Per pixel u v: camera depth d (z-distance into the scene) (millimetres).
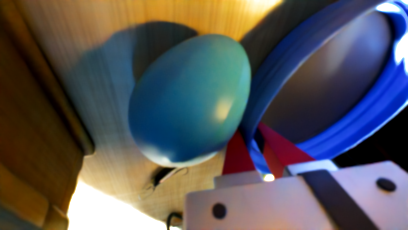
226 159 116
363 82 180
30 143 74
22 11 74
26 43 75
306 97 163
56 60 89
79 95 104
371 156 2165
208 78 68
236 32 108
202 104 68
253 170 106
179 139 71
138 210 218
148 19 89
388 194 69
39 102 84
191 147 74
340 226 60
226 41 76
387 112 187
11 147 65
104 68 98
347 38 134
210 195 76
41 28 79
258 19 107
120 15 85
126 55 97
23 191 64
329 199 68
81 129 113
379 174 76
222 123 75
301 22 117
